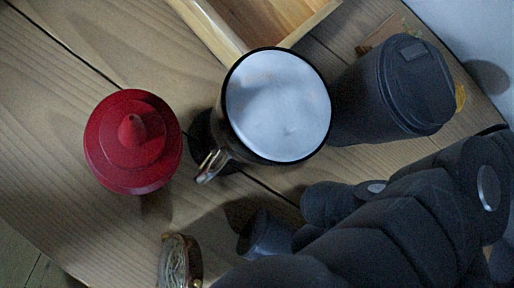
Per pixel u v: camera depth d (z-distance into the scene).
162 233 0.308
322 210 0.090
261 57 0.211
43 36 0.299
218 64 0.361
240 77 0.203
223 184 0.338
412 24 0.489
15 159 0.269
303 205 0.094
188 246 0.259
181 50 0.350
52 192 0.278
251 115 0.199
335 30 0.426
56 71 0.299
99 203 0.293
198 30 0.344
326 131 0.214
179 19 0.356
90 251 0.280
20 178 0.268
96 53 0.318
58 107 0.295
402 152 0.427
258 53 0.212
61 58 0.303
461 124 0.489
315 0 0.391
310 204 0.092
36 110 0.286
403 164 0.424
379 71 0.256
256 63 0.209
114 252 0.288
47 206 0.274
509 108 0.540
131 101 0.150
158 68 0.338
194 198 0.326
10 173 0.265
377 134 0.293
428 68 0.256
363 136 0.311
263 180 0.354
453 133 0.476
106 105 0.154
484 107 0.528
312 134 0.208
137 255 0.296
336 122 0.336
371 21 0.454
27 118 0.281
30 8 0.297
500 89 0.521
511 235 0.883
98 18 0.324
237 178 0.345
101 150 0.150
